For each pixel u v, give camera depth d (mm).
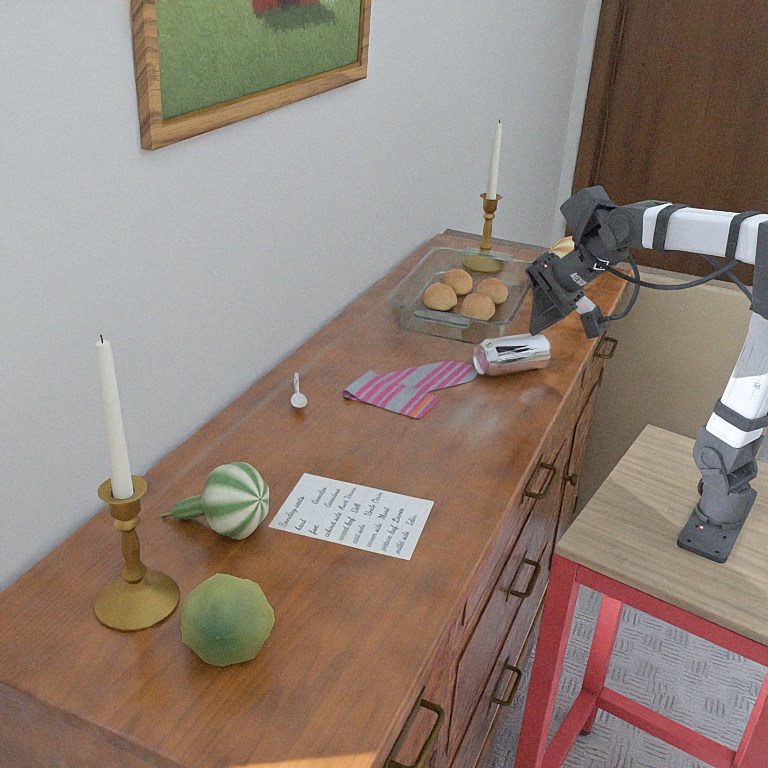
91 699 843
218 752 798
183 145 1113
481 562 1054
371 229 1761
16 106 850
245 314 1368
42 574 992
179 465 1193
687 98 3218
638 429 2179
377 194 1746
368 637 931
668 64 3193
